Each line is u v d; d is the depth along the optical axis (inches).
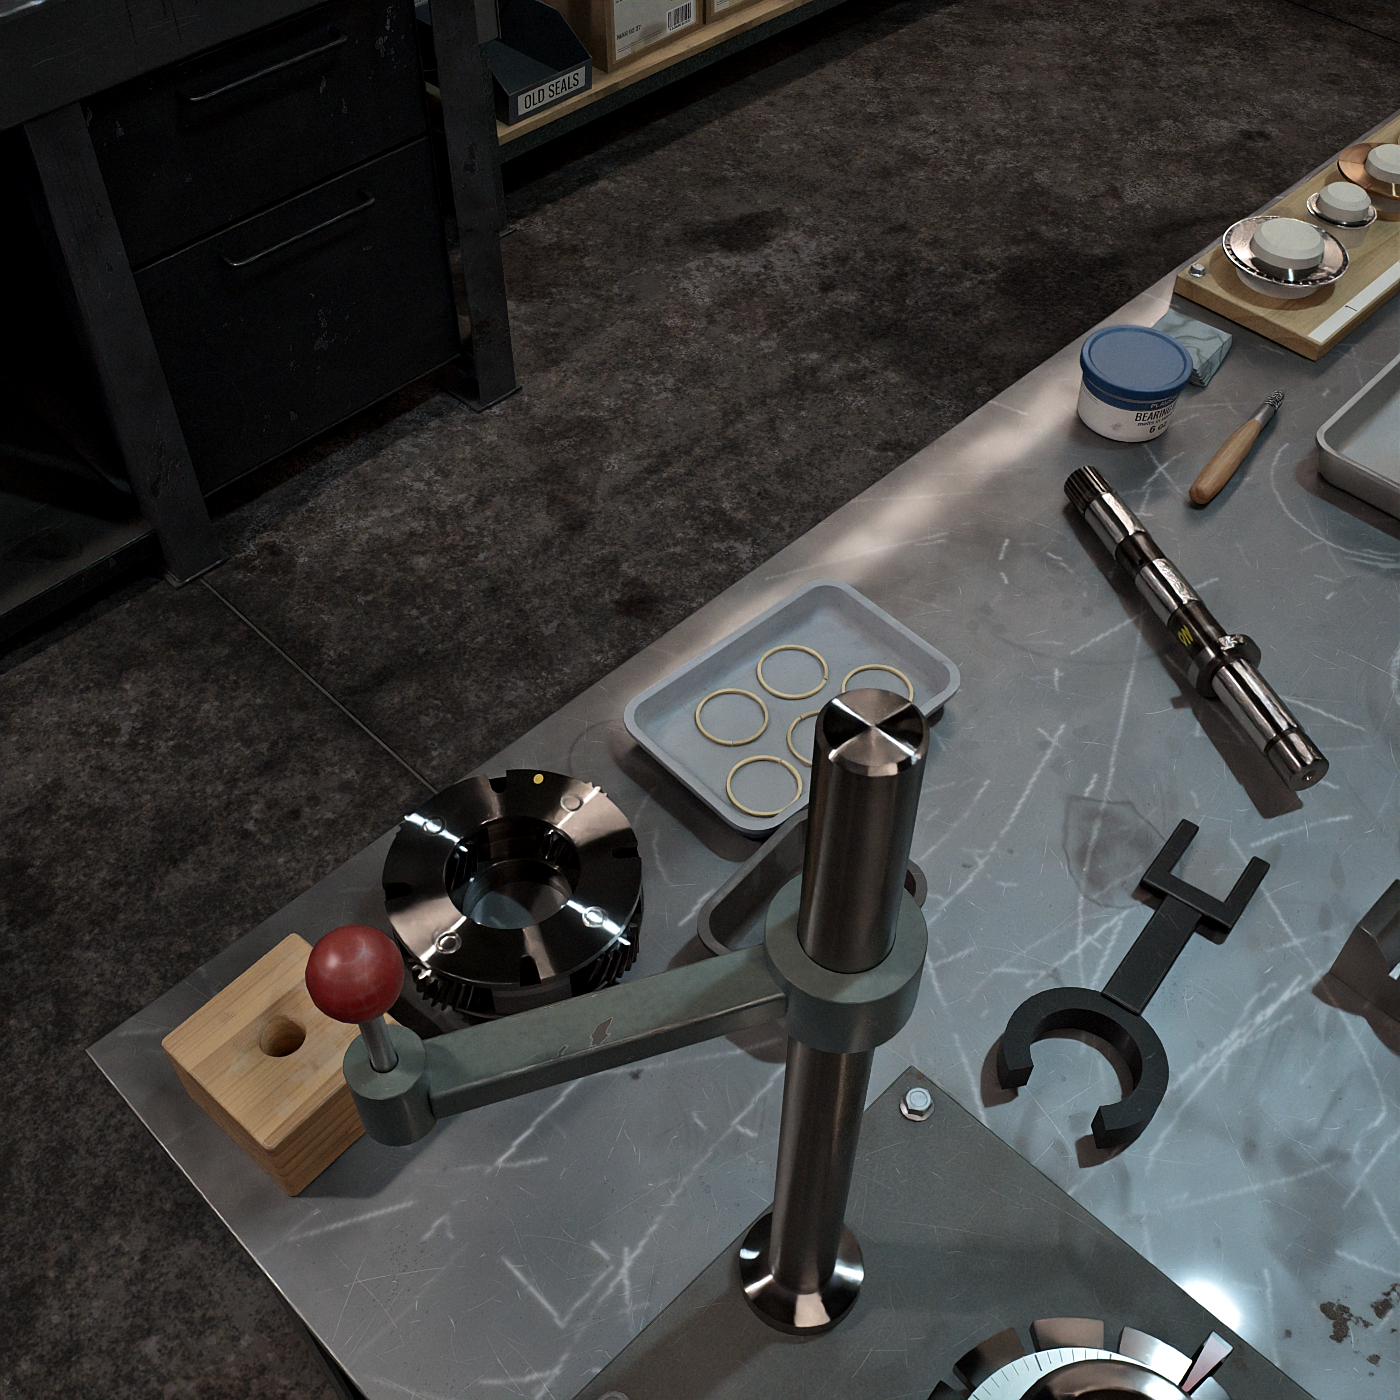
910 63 135.89
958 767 37.92
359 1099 18.41
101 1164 68.04
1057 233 117.62
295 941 31.97
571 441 101.11
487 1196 30.67
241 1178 30.90
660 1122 31.74
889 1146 30.71
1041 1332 26.57
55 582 86.67
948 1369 27.82
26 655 88.55
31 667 87.93
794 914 20.02
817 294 112.14
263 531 95.45
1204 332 48.92
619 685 39.71
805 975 19.42
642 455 100.16
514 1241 30.06
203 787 82.17
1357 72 135.59
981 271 114.16
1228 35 140.08
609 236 117.26
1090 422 46.34
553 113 114.57
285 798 81.68
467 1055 19.11
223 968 34.15
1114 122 129.08
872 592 41.93
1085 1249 29.29
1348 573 42.44
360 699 86.29
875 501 44.38
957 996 33.68
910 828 17.56
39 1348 62.63
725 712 38.95
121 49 70.66
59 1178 67.58
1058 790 37.44
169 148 76.94
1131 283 113.21
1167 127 128.60
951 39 139.03
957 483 44.90
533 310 110.86
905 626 39.73
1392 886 33.18
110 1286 64.40
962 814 36.97
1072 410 47.15
